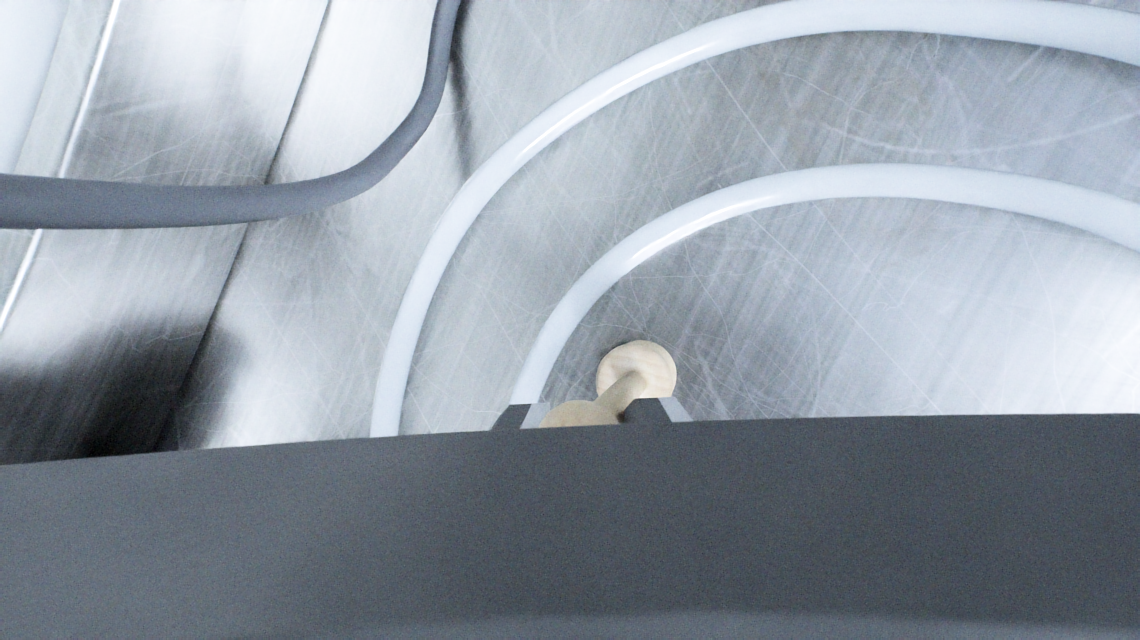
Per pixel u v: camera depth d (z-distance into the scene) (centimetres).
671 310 18.6
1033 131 16.7
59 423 18.7
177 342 21.0
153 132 17.2
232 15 17.9
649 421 9.1
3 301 16.1
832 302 17.6
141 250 18.4
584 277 18.3
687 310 18.5
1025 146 16.7
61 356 17.8
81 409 19.1
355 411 20.9
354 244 20.8
